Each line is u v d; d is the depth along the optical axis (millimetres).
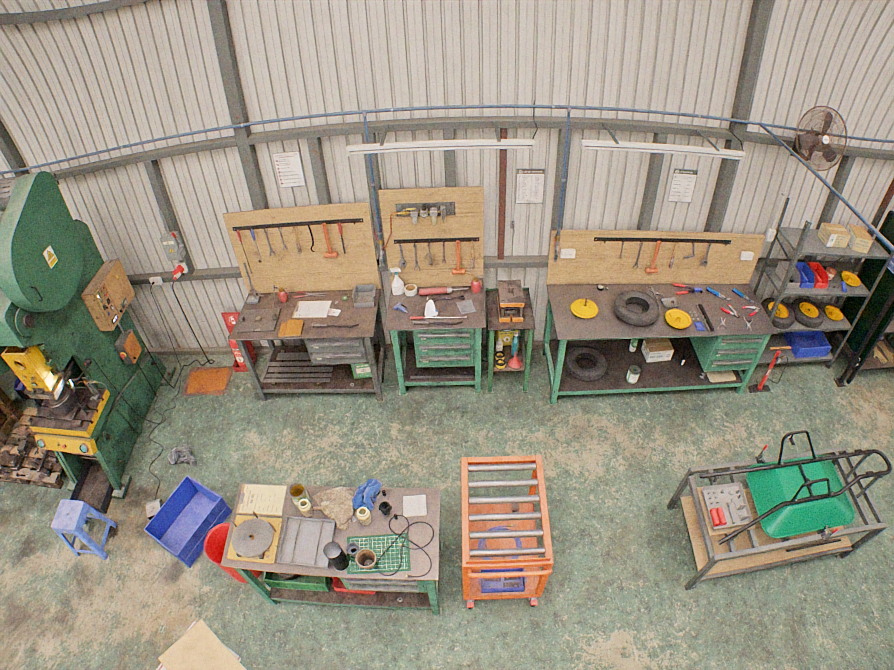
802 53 3041
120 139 3572
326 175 3897
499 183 3925
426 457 4266
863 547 3261
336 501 3022
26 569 3347
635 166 3824
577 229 4248
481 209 3998
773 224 3980
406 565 2743
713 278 4412
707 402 4526
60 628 3026
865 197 3822
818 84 3173
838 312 4453
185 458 4231
